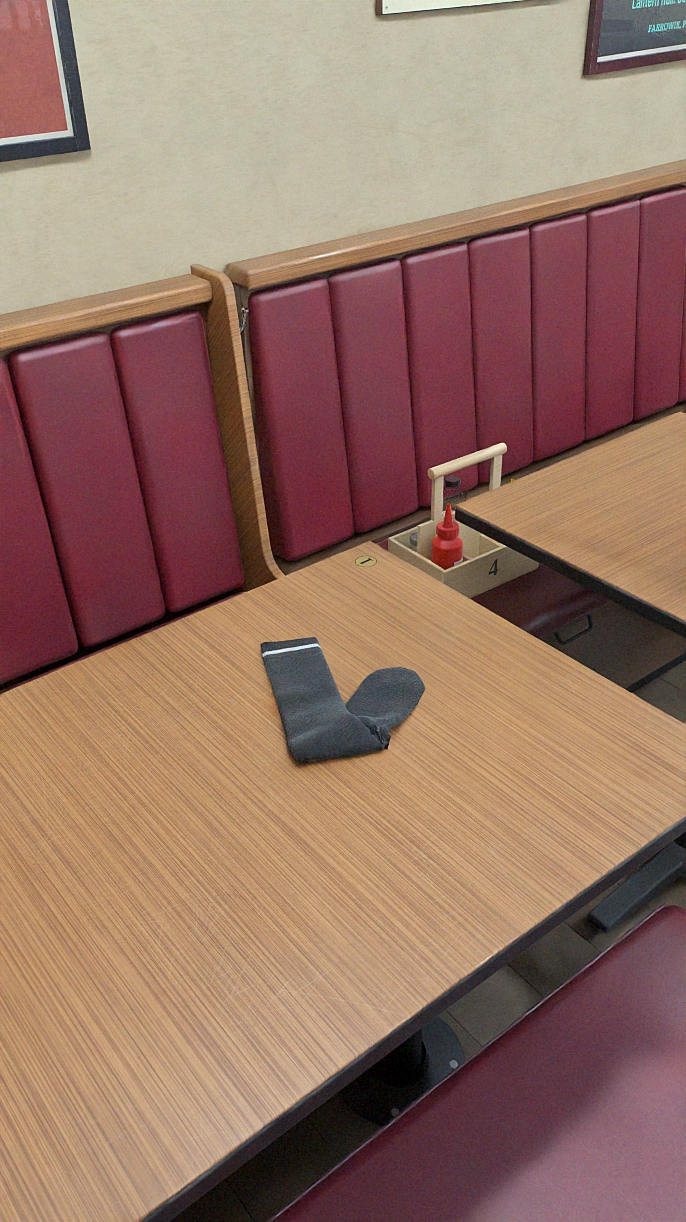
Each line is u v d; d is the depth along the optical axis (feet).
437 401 7.319
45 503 5.779
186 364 5.989
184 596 6.479
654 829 3.672
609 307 8.119
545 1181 3.564
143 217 5.769
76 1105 2.871
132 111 5.494
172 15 5.422
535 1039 4.005
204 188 5.923
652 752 4.011
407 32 6.331
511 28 6.804
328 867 3.560
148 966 3.242
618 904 6.346
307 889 3.481
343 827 3.716
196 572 6.478
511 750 4.040
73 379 5.605
